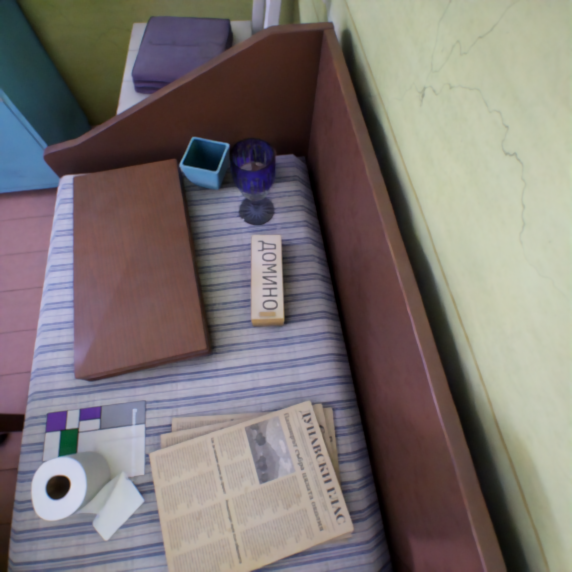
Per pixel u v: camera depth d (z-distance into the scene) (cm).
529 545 31.6
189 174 73.4
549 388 27.4
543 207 25.9
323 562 52.2
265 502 53.1
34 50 105.5
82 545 52.2
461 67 33.3
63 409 60.0
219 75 67.0
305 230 75.8
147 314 61.6
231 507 52.7
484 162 31.7
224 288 69.9
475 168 33.1
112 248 66.8
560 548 27.9
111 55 117.4
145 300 62.7
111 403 60.6
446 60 35.4
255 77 68.5
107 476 55.1
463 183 35.2
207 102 72.3
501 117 29.0
